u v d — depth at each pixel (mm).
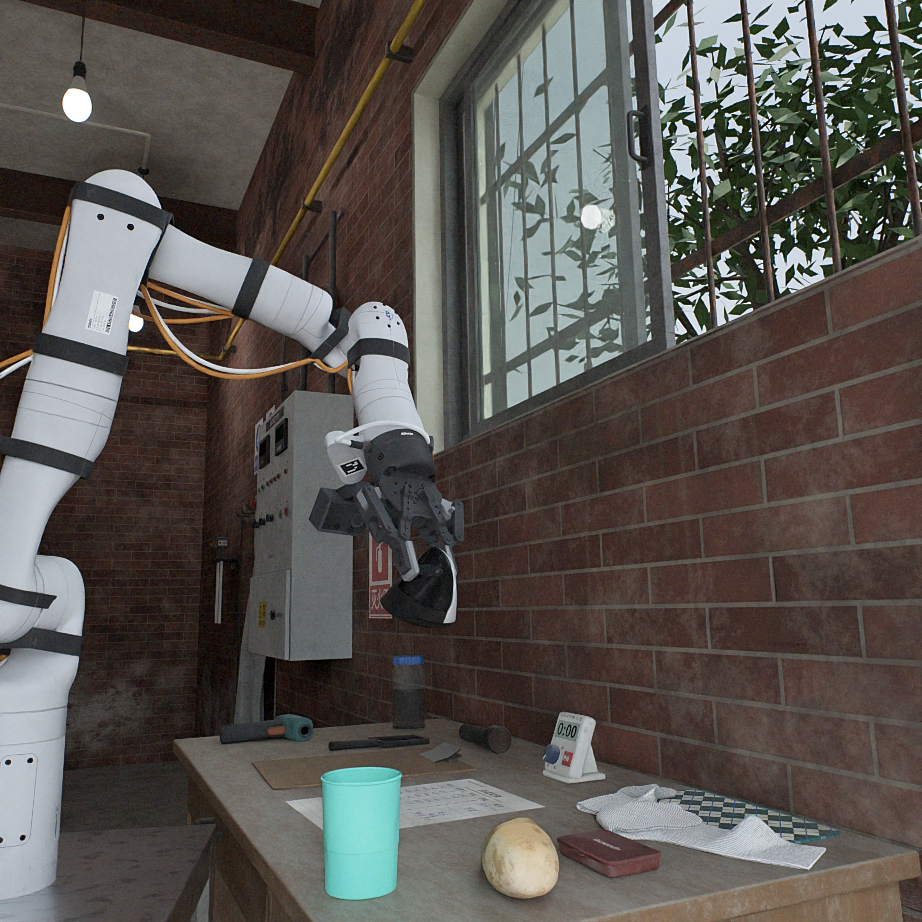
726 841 833
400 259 2399
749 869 779
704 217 1503
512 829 717
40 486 828
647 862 776
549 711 1503
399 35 2314
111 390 873
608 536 1368
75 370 841
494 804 1052
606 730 1340
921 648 850
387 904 704
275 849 873
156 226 880
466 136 2239
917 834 842
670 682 1204
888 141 1172
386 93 2616
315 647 2546
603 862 764
